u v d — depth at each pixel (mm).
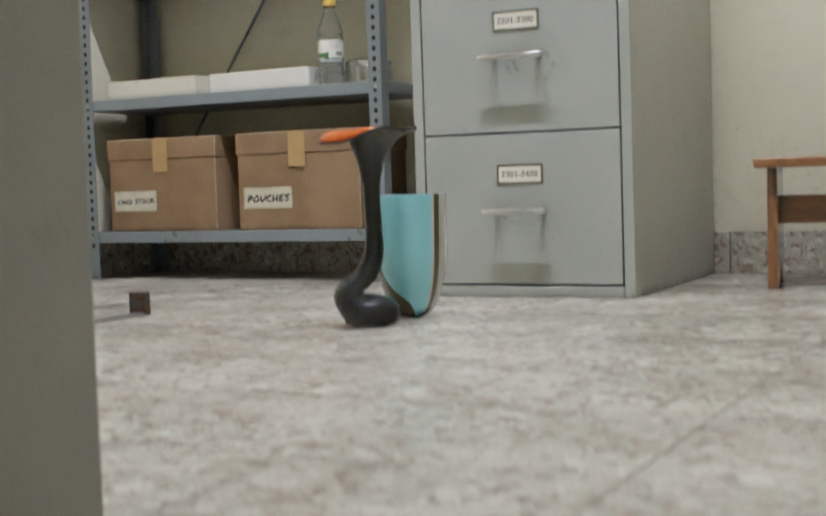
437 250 2263
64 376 675
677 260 2778
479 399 1420
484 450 1151
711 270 3037
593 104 2529
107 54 3645
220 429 1291
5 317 637
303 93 3205
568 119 2555
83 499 687
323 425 1296
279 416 1354
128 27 3726
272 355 1844
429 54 2684
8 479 639
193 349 1941
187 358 1839
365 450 1167
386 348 1880
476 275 2669
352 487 1027
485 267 2658
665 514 912
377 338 2006
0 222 635
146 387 1581
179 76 3763
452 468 1088
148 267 3789
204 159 3376
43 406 661
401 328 2132
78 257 684
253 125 3657
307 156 3236
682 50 2819
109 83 3537
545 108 2575
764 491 969
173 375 1675
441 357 1767
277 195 3282
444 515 931
